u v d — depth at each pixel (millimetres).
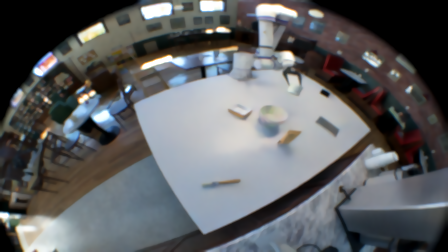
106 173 1457
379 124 1939
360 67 1288
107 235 1208
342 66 1771
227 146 709
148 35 1887
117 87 2110
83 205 1303
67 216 1214
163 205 1365
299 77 589
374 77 1182
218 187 647
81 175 1437
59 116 1434
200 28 2374
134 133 1632
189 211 612
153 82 1249
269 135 734
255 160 688
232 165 679
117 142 1594
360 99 1765
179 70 2186
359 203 366
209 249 492
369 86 1589
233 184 652
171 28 1913
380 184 343
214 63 1105
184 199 628
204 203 624
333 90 2154
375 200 295
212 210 615
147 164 1497
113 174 1455
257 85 887
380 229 238
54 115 1269
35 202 1161
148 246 1212
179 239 1071
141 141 1591
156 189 1414
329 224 468
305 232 462
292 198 789
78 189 1371
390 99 1250
